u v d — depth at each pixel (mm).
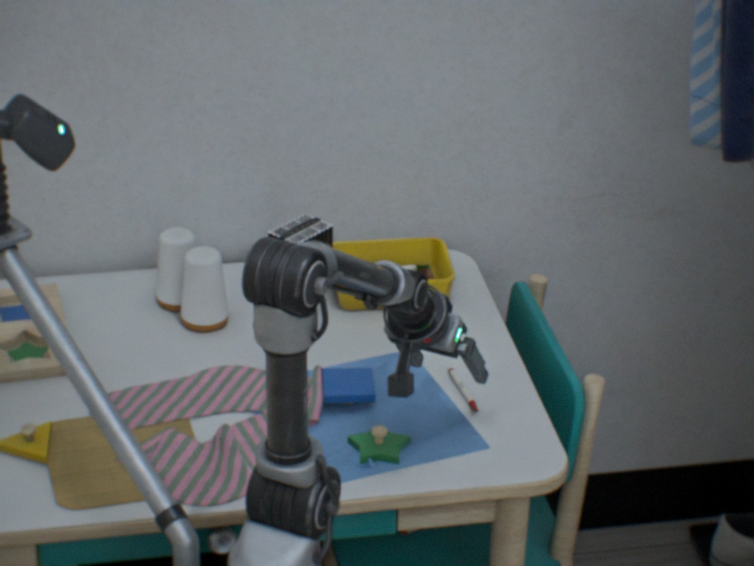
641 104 2617
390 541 2457
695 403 2889
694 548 2917
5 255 2094
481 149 2606
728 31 2071
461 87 2554
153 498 1986
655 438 2908
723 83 2105
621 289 2762
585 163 2647
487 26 2517
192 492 2146
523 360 2497
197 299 2424
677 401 2881
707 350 2844
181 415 2276
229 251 2613
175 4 2422
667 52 2585
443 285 2492
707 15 2179
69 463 2192
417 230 2651
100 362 2382
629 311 2783
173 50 2453
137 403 2297
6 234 2101
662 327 2808
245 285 1759
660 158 2665
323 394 2329
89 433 2244
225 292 2447
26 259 2562
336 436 2253
